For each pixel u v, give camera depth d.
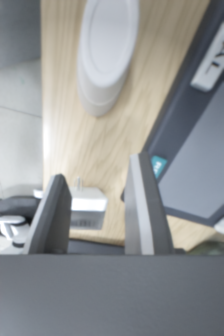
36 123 0.739
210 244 0.269
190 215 0.214
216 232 0.274
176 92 0.128
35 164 0.882
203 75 0.114
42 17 0.122
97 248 0.300
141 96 0.151
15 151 0.837
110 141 0.181
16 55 0.554
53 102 0.159
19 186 0.990
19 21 0.435
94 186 0.224
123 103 0.156
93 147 0.187
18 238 0.639
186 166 0.166
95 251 0.308
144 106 0.157
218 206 0.199
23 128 0.757
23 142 0.803
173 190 0.187
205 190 0.185
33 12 0.416
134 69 0.139
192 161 0.162
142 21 0.120
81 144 0.185
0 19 0.422
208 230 0.272
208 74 0.114
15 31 0.463
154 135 0.151
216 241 0.268
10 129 0.764
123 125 0.169
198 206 0.201
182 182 0.179
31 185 0.980
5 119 0.735
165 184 0.182
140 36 0.125
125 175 0.209
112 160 0.196
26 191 1.014
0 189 1.015
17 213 0.988
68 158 0.198
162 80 0.143
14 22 0.436
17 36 0.480
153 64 0.136
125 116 0.163
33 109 0.701
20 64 0.603
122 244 0.312
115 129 0.172
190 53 0.117
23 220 0.902
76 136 0.179
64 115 0.166
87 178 0.216
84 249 0.305
